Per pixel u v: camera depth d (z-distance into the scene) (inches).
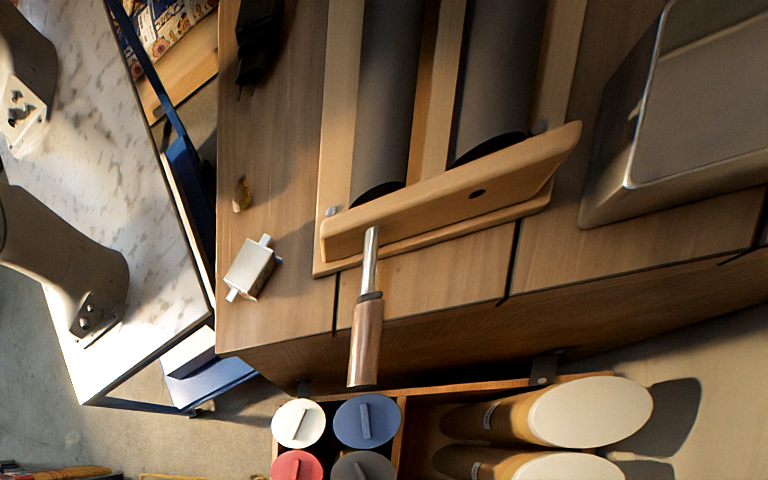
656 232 8.42
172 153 39.22
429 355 19.35
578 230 9.16
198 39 36.16
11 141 27.63
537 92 8.89
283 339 14.43
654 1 7.94
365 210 9.97
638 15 8.09
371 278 10.52
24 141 27.03
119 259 22.42
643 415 14.95
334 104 11.61
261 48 12.38
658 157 8.17
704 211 7.98
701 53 7.62
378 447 33.32
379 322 8.94
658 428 16.18
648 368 16.97
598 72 8.56
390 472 21.12
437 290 11.14
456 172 8.68
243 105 13.89
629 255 8.72
